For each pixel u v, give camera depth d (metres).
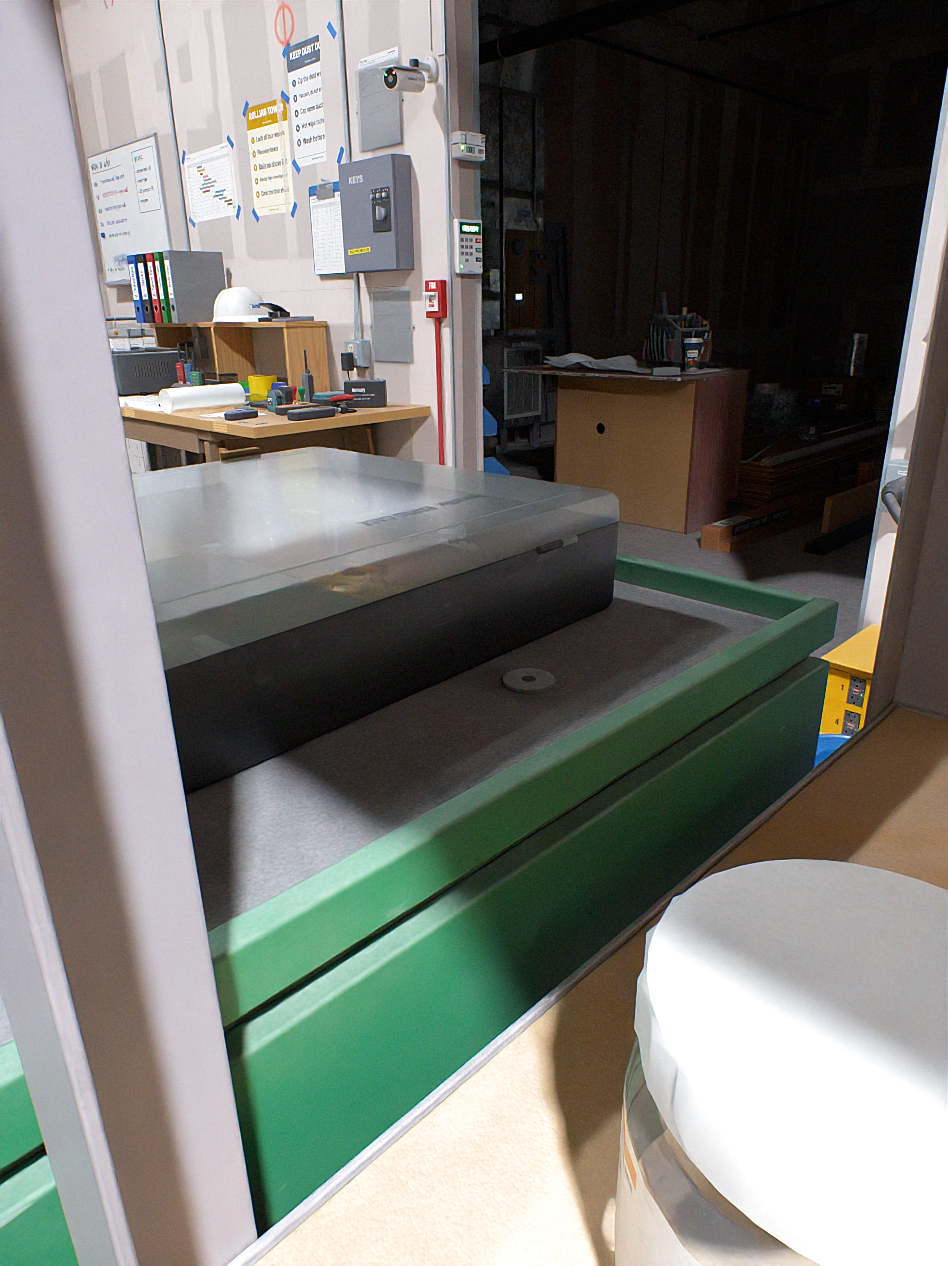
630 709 0.335
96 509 0.137
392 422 3.296
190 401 3.051
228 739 0.312
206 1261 0.198
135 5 3.795
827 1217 0.127
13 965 0.129
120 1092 0.168
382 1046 0.265
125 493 0.139
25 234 0.120
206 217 3.845
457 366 2.993
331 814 0.295
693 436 4.220
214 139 3.639
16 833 0.105
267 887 0.259
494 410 6.942
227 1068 0.187
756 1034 0.151
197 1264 0.196
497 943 0.297
